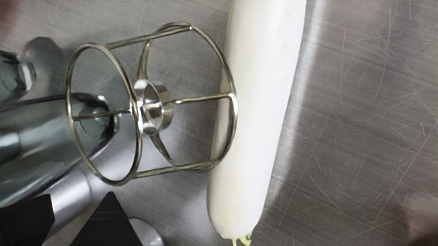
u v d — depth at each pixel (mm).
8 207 105
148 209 397
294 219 314
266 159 264
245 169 261
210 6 290
